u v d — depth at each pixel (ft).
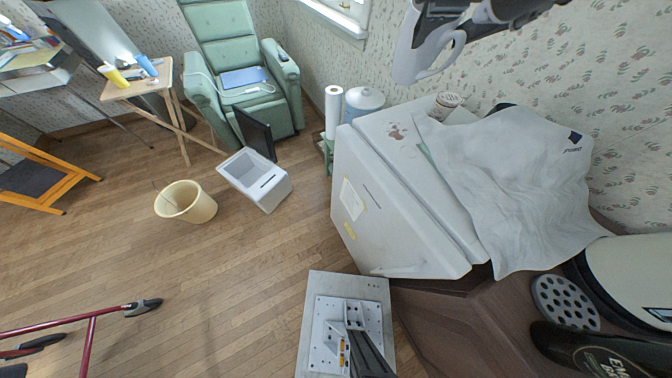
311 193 4.285
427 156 1.294
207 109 3.478
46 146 5.071
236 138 4.392
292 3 4.511
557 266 1.001
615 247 0.851
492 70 1.481
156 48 4.810
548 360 0.777
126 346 2.668
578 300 0.877
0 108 4.072
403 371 2.559
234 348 2.685
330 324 1.538
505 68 1.403
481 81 1.581
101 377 2.466
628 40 0.914
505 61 1.386
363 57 2.881
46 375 2.454
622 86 0.982
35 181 3.513
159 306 2.971
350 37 2.914
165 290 3.106
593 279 0.880
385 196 1.189
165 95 3.217
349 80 3.525
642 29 0.870
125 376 2.480
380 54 2.529
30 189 3.468
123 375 2.485
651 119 0.941
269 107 3.978
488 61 1.481
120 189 4.299
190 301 3.020
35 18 3.587
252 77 4.280
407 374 2.541
